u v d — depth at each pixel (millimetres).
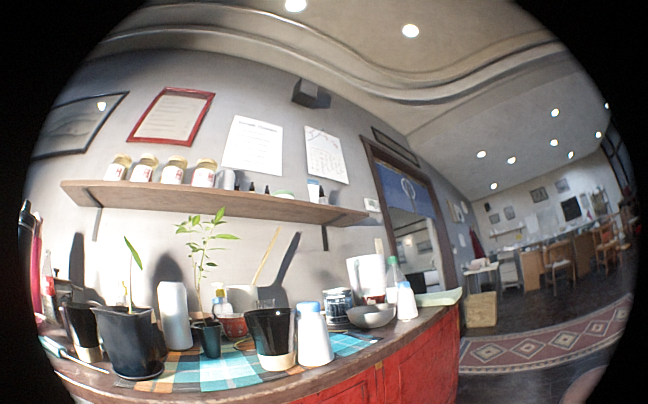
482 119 1518
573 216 1900
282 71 1208
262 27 694
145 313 163
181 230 316
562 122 859
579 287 858
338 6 553
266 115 949
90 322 89
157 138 513
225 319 367
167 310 257
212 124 719
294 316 265
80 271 228
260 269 599
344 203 1110
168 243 512
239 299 495
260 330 229
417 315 456
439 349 451
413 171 2038
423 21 598
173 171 455
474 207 4501
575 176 1676
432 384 390
